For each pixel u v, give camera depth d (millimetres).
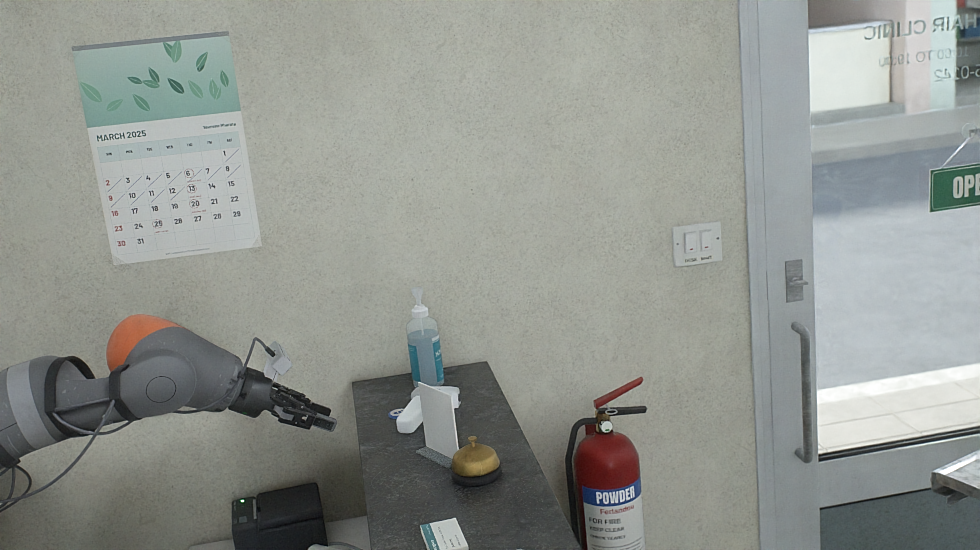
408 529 1611
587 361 2367
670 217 2317
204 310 2194
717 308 2389
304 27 2090
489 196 2237
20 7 1995
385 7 2107
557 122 2223
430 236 2236
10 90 2027
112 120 2071
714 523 2525
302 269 2207
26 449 1595
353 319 2252
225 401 1664
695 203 2319
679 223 2324
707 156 2297
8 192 2072
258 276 2195
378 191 2194
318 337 2249
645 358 2389
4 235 2090
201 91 2086
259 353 2236
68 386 1567
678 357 2403
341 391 2287
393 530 1613
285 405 1701
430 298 2270
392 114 2161
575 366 2365
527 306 2311
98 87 2052
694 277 2361
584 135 2240
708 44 2237
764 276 2381
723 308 2392
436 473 1788
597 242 2303
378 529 1621
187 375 1588
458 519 1625
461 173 2215
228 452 2277
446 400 1794
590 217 2286
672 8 2205
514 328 2319
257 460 2293
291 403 1718
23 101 2036
